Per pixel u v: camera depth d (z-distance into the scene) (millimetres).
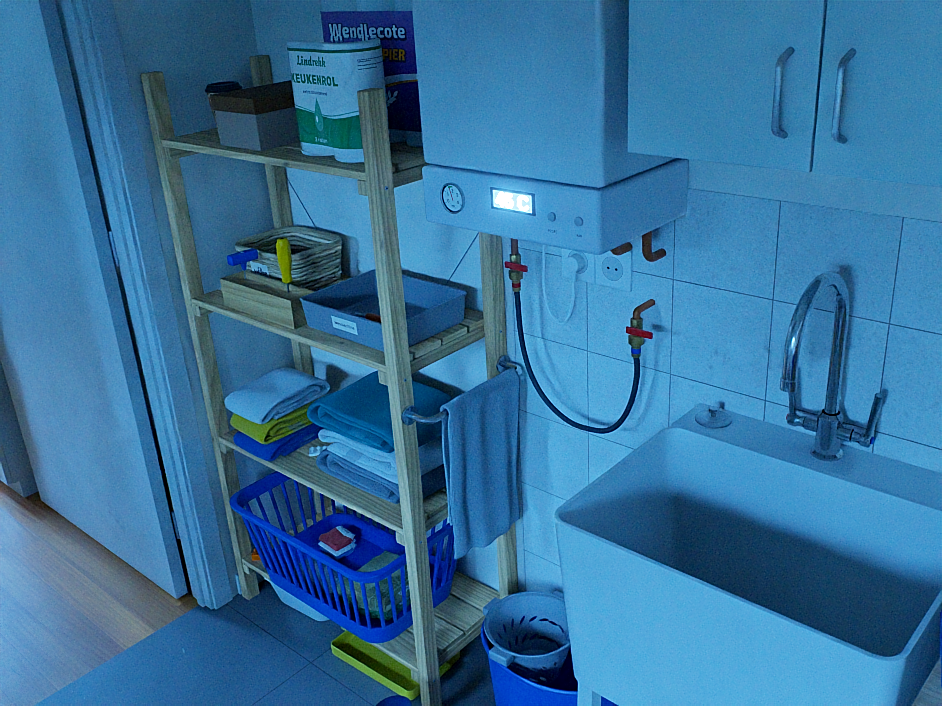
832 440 1582
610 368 1948
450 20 1562
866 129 1179
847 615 1606
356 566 2590
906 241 1454
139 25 2139
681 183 1658
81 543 3047
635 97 1387
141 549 2786
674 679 1438
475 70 1563
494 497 2094
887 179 1183
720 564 1757
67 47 3051
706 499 1737
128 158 2181
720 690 1378
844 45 1163
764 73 1243
